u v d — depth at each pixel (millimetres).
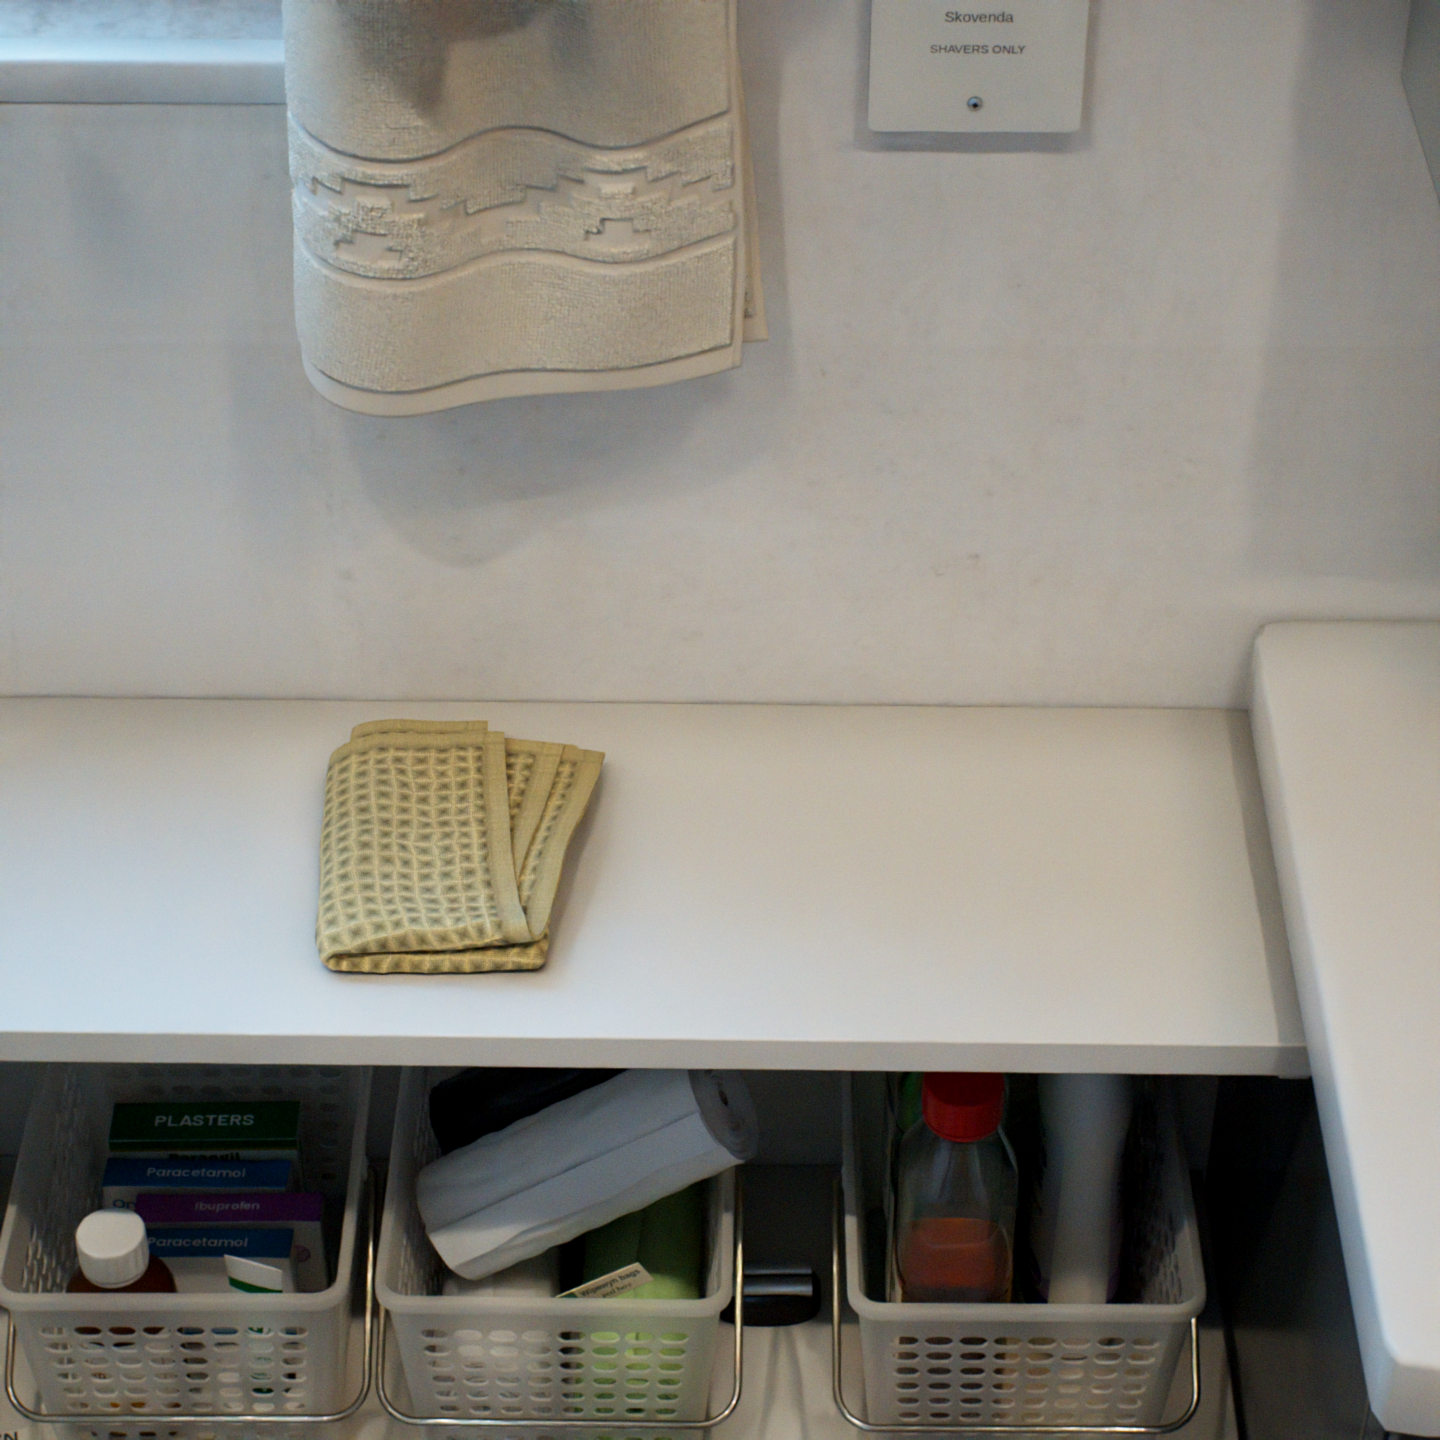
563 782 1508
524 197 1359
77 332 1455
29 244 1429
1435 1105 1293
